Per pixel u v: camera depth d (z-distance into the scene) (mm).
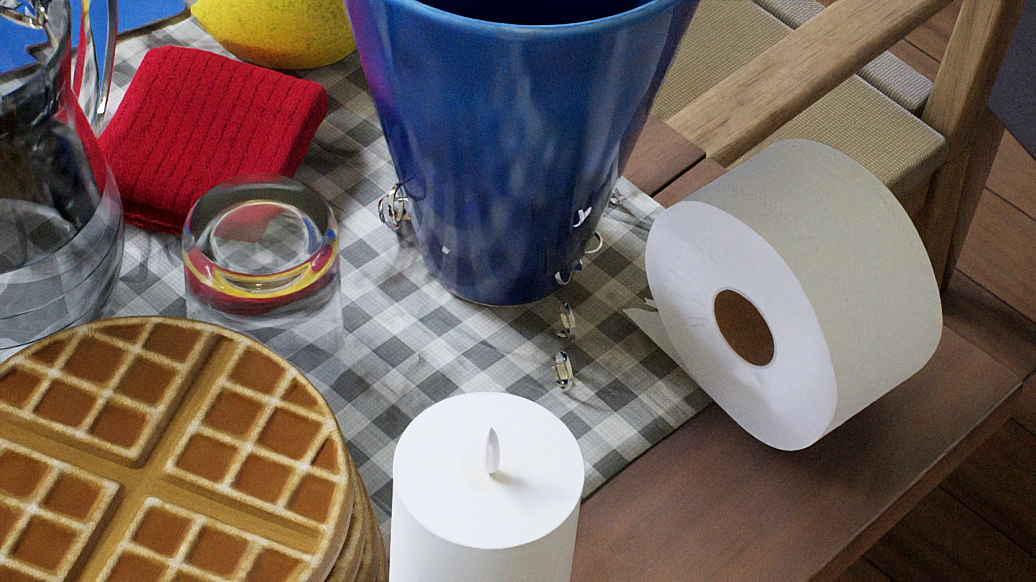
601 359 1090
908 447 1068
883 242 993
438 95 946
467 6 1078
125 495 937
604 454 1054
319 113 1166
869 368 997
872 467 1059
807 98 1344
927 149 1614
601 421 1066
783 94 1337
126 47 1211
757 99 1333
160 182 1107
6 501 926
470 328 1099
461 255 1065
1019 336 2104
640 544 1024
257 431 959
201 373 980
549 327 1102
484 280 1080
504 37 894
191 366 977
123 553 916
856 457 1062
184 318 993
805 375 1003
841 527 1036
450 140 974
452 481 855
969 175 1992
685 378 1085
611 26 899
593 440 1058
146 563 915
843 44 1368
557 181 1000
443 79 933
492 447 846
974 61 1583
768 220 985
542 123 952
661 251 1051
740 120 1321
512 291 1088
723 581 1014
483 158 979
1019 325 2112
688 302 1053
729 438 1065
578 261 1100
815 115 1630
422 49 920
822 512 1041
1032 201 2216
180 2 1230
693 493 1044
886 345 999
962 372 1099
